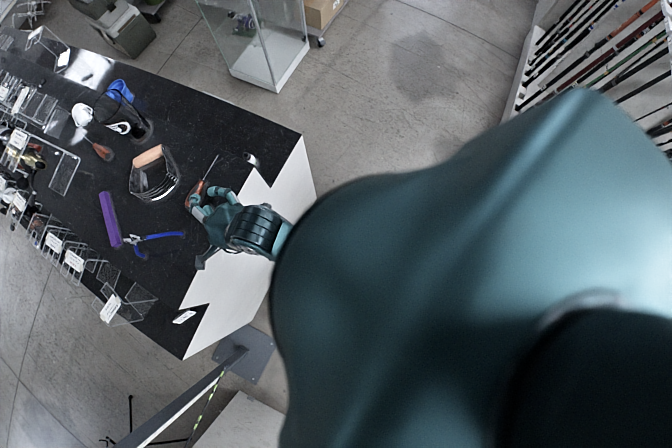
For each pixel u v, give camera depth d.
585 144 0.072
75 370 1.571
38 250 1.691
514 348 0.065
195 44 1.868
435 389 0.065
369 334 0.077
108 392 1.551
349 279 0.092
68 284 1.652
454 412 0.064
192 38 1.878
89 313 1.624
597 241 0.068
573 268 0.067
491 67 1.792
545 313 0.066
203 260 0.544
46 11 2.064
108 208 0.656
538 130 0.079
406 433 0.063
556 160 0.072
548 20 1.618
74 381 1.560
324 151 1.724
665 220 0.068
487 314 0.067
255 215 0.426
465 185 0.088
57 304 1.635
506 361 0.065
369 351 0.075
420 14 1.863
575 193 0.070
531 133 0.080
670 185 0.070
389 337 0.072
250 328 1.589
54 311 1.628
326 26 1.710
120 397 1.546
